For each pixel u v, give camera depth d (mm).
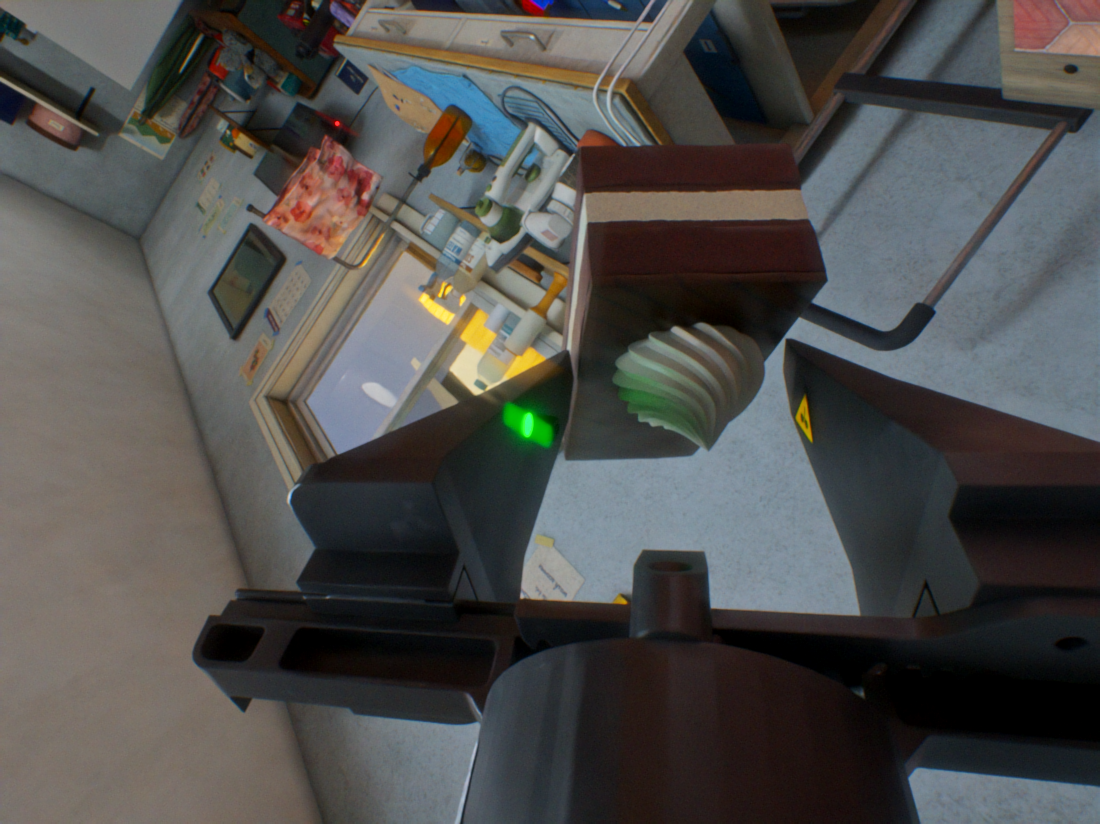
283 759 1462
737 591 993
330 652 108
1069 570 71
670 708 63
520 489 132
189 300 3338
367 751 1373
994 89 826
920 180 1043
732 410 137
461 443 104
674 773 58
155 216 4569
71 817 1093
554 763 63
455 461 103
